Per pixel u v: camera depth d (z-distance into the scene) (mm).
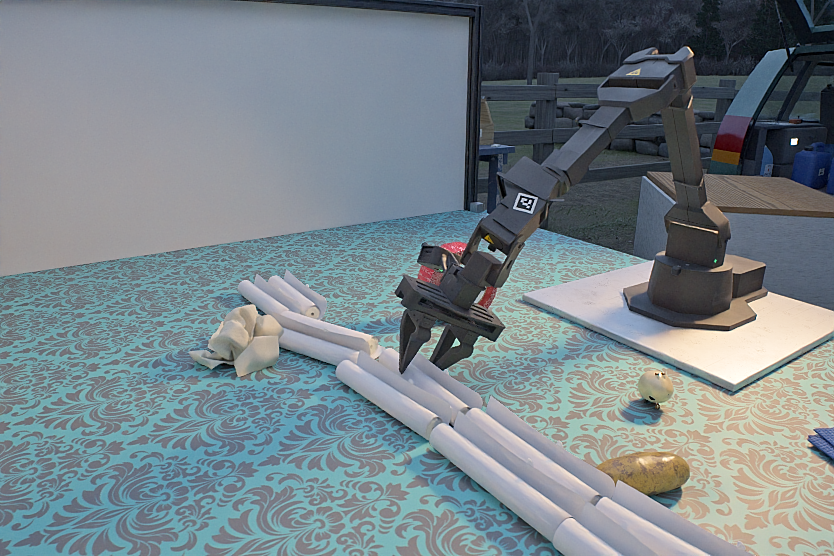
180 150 1284
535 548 490
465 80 1654
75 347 850
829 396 726
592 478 545
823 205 1962
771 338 867
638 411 697
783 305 998
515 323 951
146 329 916
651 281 999
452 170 1714
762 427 662
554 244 1410
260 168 1396
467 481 575
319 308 955
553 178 705
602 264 1259
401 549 489
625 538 461
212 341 774
